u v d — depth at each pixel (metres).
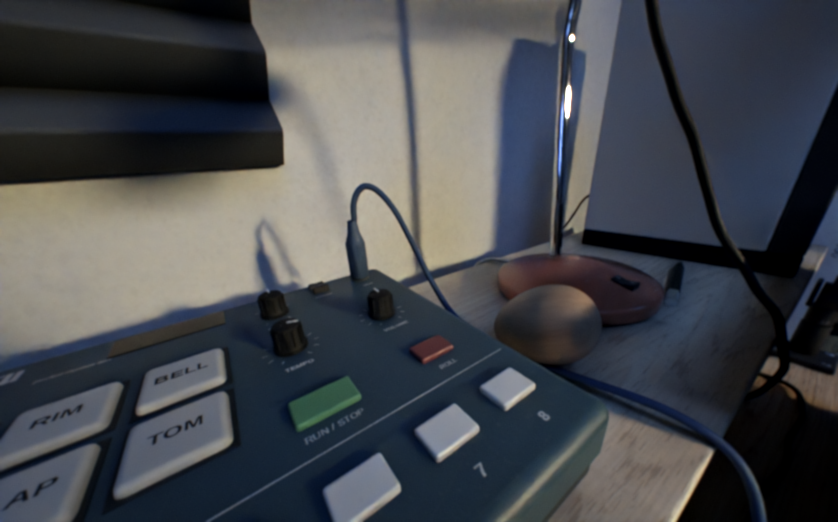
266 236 0.281
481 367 0.122
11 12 0.151
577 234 0.454
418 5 0.296
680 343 0.196
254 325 0.163
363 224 0.334
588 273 0.249
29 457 0.093
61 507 0.076
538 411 0.100
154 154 0.203
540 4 0.382
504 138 0.416
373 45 0.284
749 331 0.205
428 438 0.090
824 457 0.265
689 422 0.131
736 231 0.292
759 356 0.181
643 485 0.116
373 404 0.107
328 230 0.313
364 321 0.161
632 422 0.142
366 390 0.113
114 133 0.181
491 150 0.409
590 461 0.102
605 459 0.126
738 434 0.290
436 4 0.306
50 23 0.156
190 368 0.126
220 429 0.096
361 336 0.148
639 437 0.135
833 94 0.231
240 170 0.254
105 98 0.188
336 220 0.315
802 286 0.262
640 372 0.173
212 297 0.271
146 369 0.132
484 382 0.114
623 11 0.303
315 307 0.180
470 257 0.450
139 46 0.178
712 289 0.265
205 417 0.101
